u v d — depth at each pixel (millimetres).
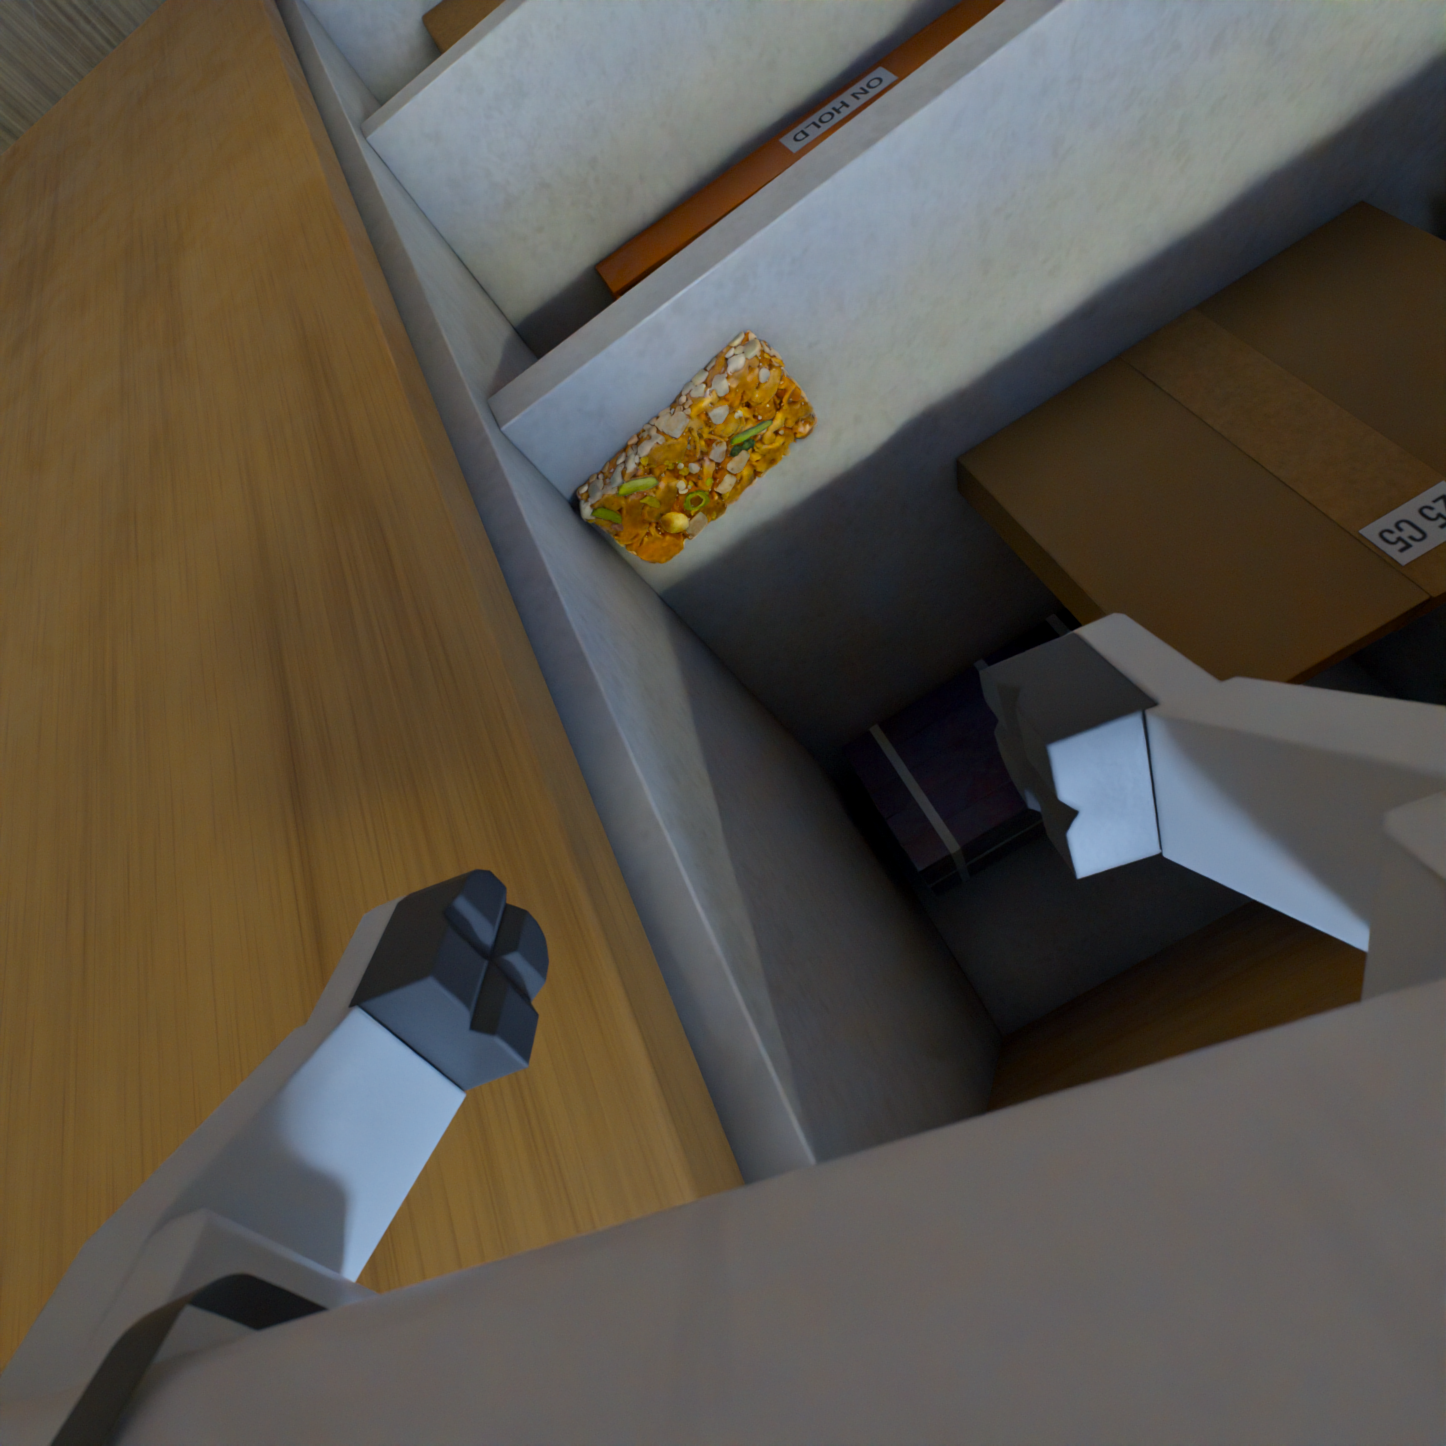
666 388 238
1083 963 629
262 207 274
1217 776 54
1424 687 576
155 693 186
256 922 145
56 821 183
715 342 232
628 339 218
